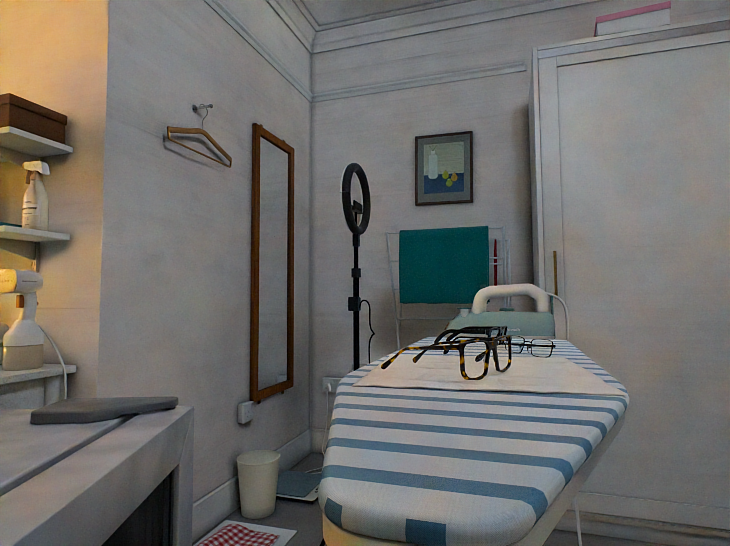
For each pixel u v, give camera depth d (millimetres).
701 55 1840
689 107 1841
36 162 1444
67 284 1500
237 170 2205
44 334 1518
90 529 253
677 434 1787
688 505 1755
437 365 652
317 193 2984
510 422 359
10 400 1304
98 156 1493
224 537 1774
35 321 1534
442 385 502
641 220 1870
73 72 1550
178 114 1822
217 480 1997
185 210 1846
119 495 287
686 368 1791
